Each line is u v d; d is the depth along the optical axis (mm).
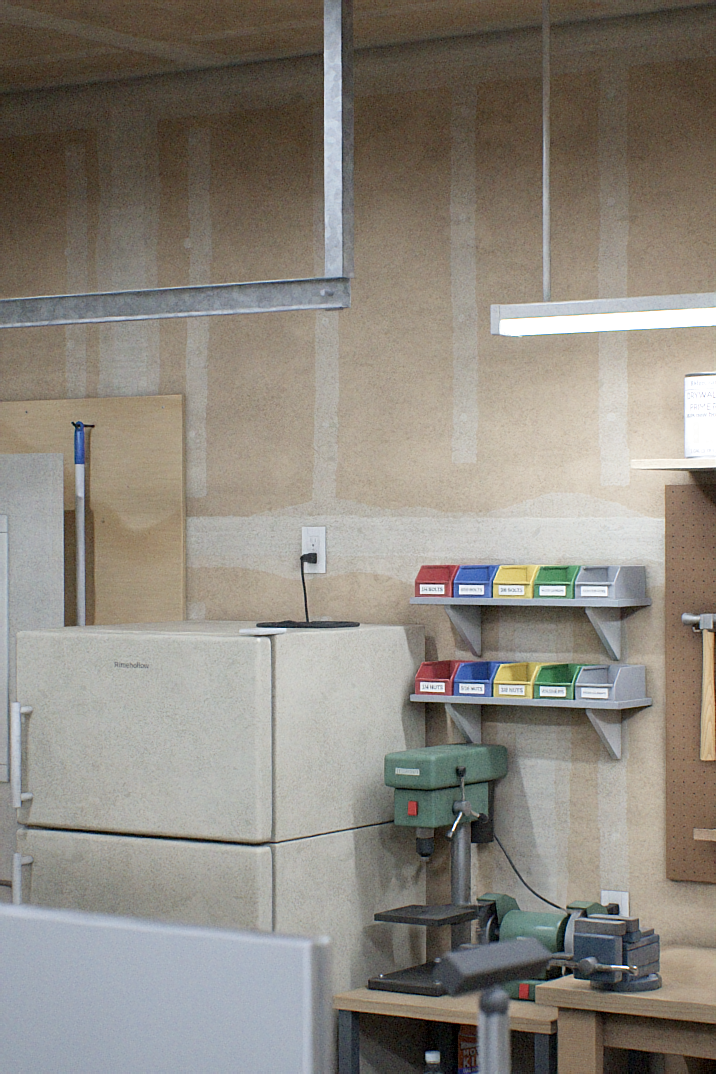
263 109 6403
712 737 5673
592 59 5893
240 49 6233
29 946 2009
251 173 6424
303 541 6337
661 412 5802
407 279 6172
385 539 6211
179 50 6244
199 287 4587
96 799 5763
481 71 6056
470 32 6031
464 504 6088
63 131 6758
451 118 6102
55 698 5827
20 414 6821
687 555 5744
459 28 5982
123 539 6632
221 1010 1905
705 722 5676
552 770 5961
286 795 5605
